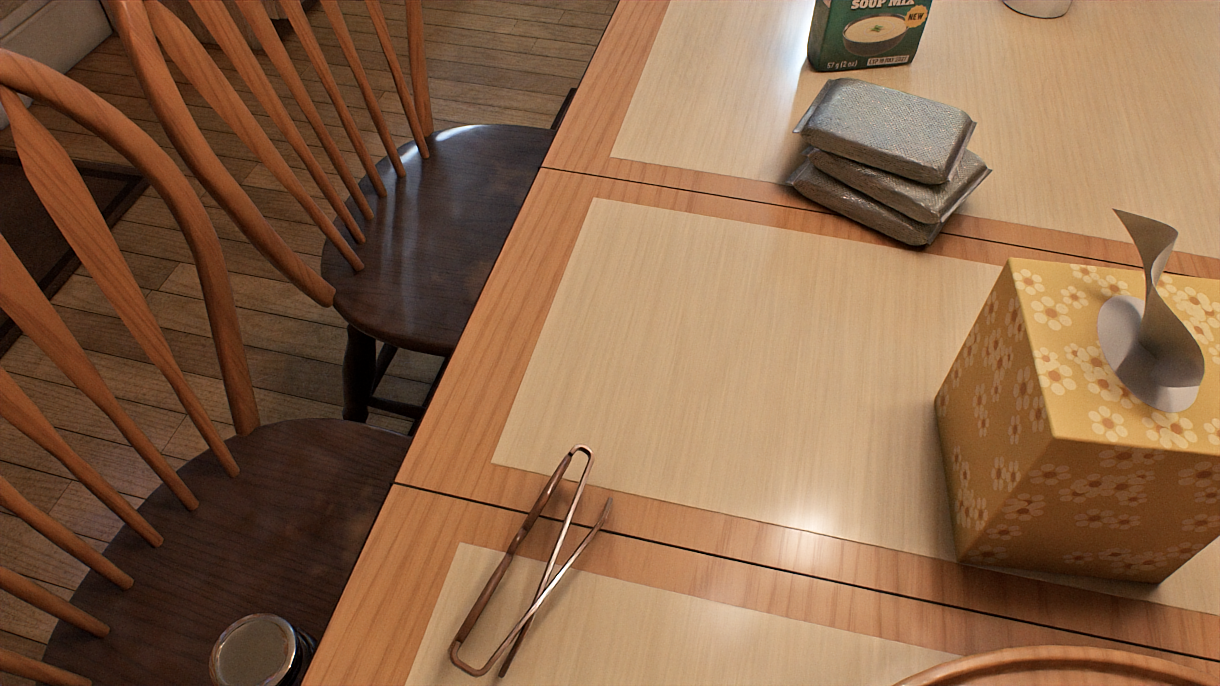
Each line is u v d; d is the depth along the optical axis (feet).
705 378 1.724
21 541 4.083
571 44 7.137
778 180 2.143
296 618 2.415
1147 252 1.268
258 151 2.768
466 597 1.414
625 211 2.059
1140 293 1.323
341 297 3.240
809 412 1.670
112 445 4.463
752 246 1.982
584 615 1.396
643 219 2.041
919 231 1.937
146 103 6.566
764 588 1.430
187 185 2.357
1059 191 2.128
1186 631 1.376
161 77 2.296
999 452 1.325
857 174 1.974
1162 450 1.132
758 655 1.353
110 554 2.531
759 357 1.761
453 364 1.746
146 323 2.351
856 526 1.506
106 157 6.111
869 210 1.983
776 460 1.596
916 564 1.459
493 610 1.400
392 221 3.540
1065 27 2.681
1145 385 1.200
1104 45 2.612
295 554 2.549
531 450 1.608
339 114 3.338
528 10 7.517
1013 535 1.361
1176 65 2.544
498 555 1.465
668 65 2.492
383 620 1.388
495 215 3.568
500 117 6.434
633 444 1.618
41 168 2.023
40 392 4.691
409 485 1.556
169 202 2.336
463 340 1.789
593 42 7.160
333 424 2.850
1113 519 1.284
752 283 1.902
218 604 2.442
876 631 1.381
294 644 1.983
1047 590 1.427
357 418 3.861
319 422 2.855
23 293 2.058
